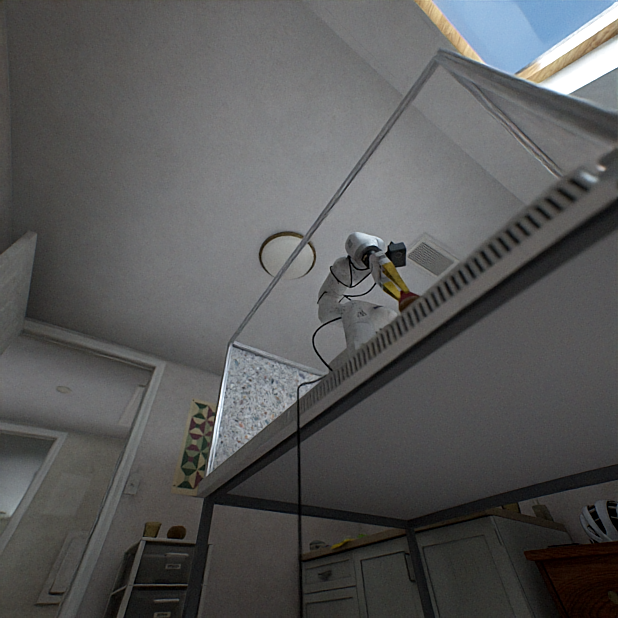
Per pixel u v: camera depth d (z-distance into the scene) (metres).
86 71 1.282
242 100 1.352
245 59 1.258
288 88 1.326
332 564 1.966
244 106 1.367
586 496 1.588
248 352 1.656
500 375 0.636
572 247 0.385
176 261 1.930
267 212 1.717
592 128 0.399
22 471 4.246
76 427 3.434
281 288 2.103
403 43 1.166
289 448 0.794
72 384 2.849
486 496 1.238
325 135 1.454
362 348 0.585
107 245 1.840
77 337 2.320
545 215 0.376
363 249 0.926
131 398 3.012
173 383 2.524
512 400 0.709
